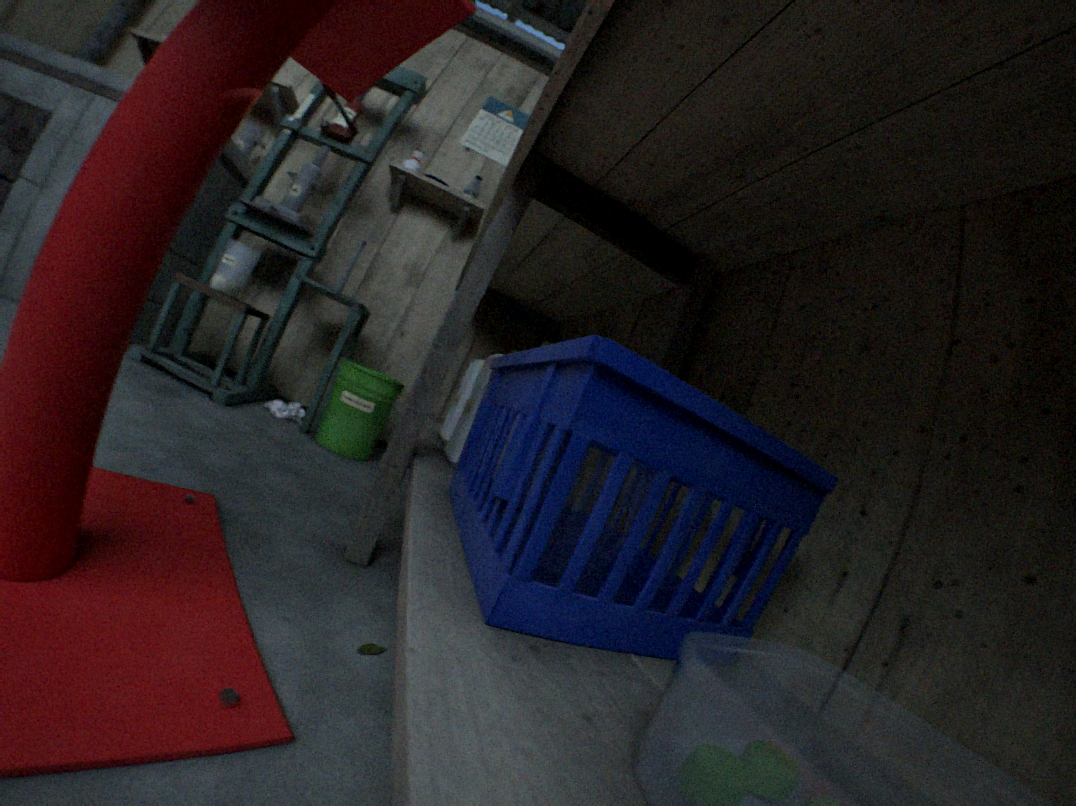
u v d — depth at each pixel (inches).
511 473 12.44
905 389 15.60
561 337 74.73
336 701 14.11
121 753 6.69
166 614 12.60
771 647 16.67
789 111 15.97
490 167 74.60
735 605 12.48
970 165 12.27
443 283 73.88
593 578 17.86
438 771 4.85
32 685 6.44
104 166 8.76
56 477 9.77
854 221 20.31
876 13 9.37
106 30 43.76
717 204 26.05
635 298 49.83
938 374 14.14
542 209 38.05
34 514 9.14
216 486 26.37
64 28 40.08
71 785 5.30
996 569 9.36
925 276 15.94
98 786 5.74
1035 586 7.95
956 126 11.23
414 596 10.11
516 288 67.03
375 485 27.29
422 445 35.31
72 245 8.71
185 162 10.76
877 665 11.81
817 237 23.61
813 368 21.67
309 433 55.32
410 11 12.57
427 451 33.47
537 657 9.58
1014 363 10.88
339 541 29.18
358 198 68.45
